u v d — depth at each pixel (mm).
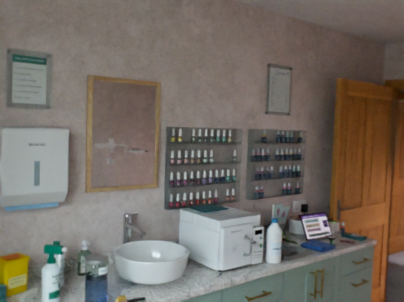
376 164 3599
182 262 1941
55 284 1692
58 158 1894
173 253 2162
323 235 2852
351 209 3368
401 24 3115
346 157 3278
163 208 2430
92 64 2102
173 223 2483
